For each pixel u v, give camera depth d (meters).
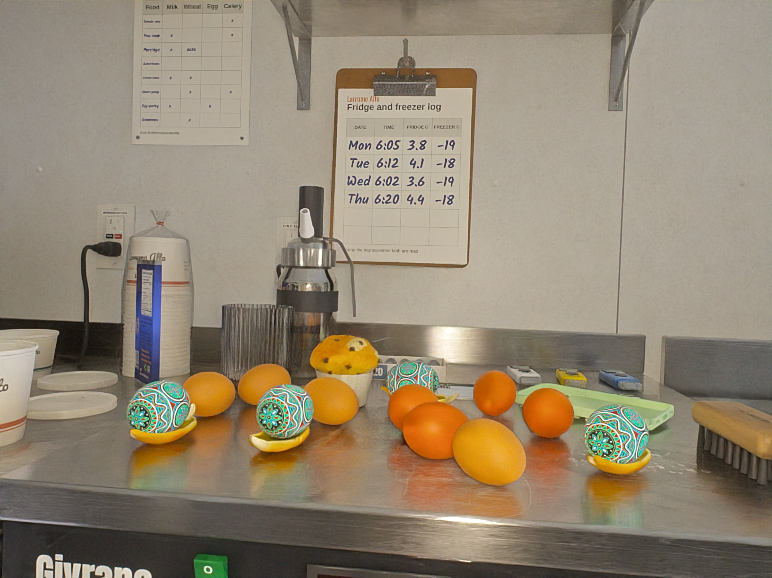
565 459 0.457
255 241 0.974
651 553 0.331
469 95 0.908
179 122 0.981
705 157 0.893
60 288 1.015
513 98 0.922
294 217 0.960
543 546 0.338
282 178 0.967
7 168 1.020
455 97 0.911
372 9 0.844
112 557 0.374
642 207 0.905
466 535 0.343
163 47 0.981
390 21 0.882
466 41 0.928
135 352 0.793
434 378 0.594
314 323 0.751
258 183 0.971
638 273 0.908
